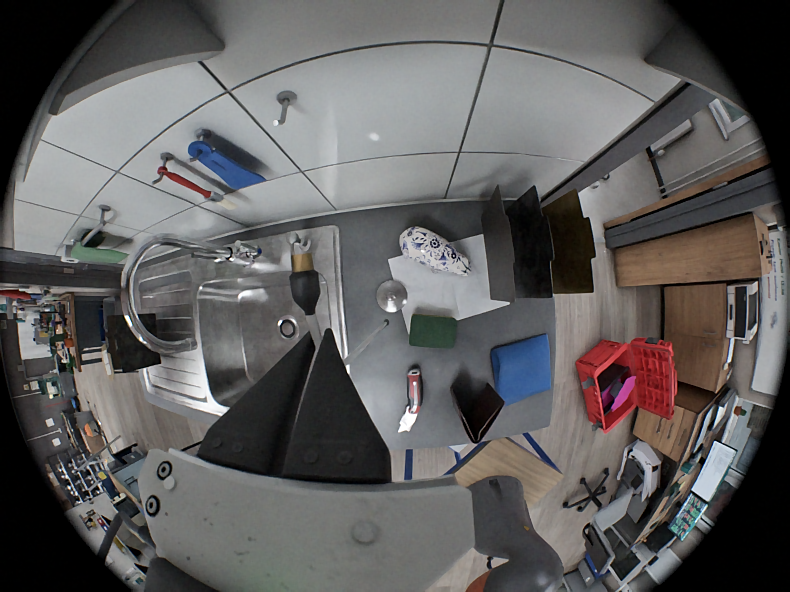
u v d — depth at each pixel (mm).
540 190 458
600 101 159
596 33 72
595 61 106
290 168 330
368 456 59
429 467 1374
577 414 1297
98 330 1592
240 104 175
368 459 58
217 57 103
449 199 523
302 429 69
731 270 314
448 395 513
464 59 152
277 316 748
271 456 62
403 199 514
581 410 1295
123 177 185
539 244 345
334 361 102
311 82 171
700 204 441
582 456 1266
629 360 1054
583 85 146
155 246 267
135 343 477
